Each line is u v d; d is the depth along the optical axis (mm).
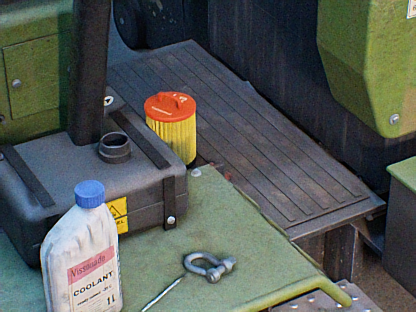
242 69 2602
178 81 2558
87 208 1496
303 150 2303
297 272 1701
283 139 2344
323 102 2310
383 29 1817
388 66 1868
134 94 2510
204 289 1670
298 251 1761
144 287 1675
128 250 1751
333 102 2273
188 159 2238
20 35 1735
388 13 1804
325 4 1898
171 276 1696
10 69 1754
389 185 2215
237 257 1733
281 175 2231
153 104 2205
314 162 2270
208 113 2437
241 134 2361
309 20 2257
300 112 2411
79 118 1758
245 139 2345
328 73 2000
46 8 1744
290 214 2116
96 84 1723
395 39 1844
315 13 2228
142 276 1697
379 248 2182
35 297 1659
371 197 2174
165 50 2699
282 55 2408
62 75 1812
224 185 1899
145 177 1727
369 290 2673
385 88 1893
